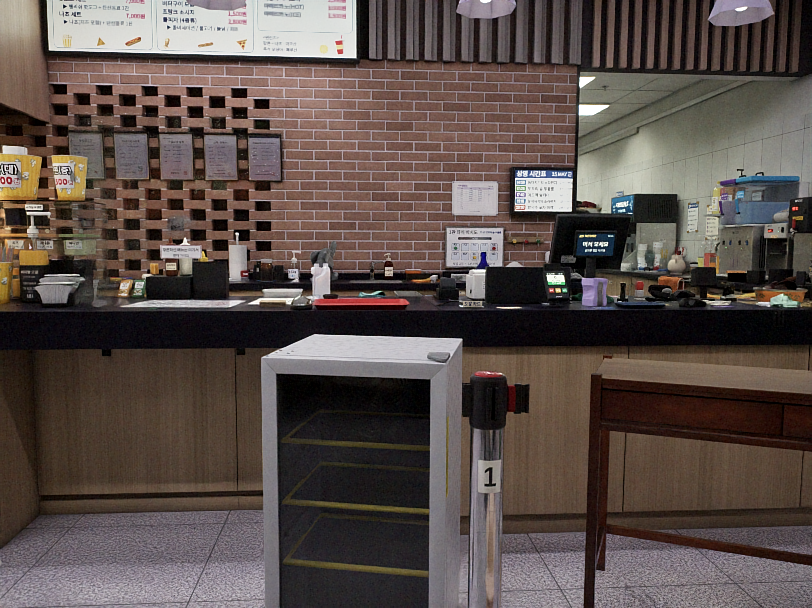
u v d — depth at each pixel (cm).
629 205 673.8
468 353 256.8
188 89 453.6
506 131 466.5
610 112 787.5
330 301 276.9
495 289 281.6
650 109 738.6
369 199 463.9
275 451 173.7
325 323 249.6
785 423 179.9
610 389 197.2
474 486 122.1
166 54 438.2
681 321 259.8
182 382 281.5
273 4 441.0
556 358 259.5
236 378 283.0
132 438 282.2
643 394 192.8
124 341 244.8
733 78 494.8
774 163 521.7
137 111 447.0
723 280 480.3
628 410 194.8
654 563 242.5
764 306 275.1
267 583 177.7
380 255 468.1
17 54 400.4
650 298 291.1
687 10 466.9
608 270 677.3
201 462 285.4
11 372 259.4
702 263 585.7
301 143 456.9
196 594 219.6
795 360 266.9
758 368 212.2
